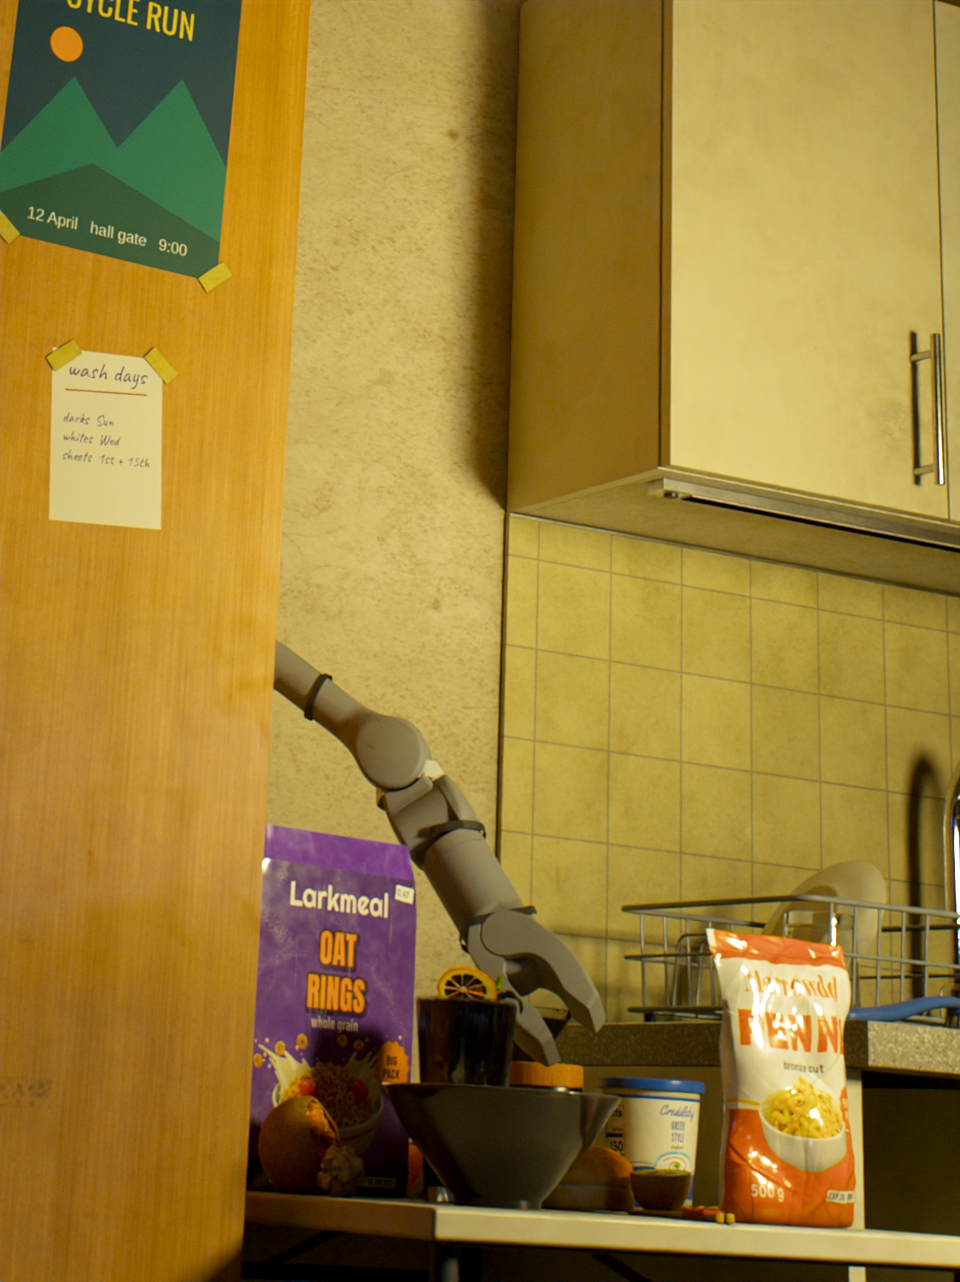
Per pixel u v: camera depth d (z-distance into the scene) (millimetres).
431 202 3297
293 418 3122
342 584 3092
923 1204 2854
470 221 3316
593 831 3144
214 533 2333
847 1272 2472
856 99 3243
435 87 3347
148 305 2365
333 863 2486
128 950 2192
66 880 2184
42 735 2209
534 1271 2865
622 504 3148
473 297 3287
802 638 3362
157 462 2326
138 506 2306
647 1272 2709
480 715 3128
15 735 2198
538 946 2557
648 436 3008
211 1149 2178
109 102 2403
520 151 3366
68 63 2395
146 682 2265
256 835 2273
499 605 3182
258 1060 2380
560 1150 2181
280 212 2455
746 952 2320
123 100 2410
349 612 3086
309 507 3100
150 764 2246
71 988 2161
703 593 3311
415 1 3370
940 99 3307
